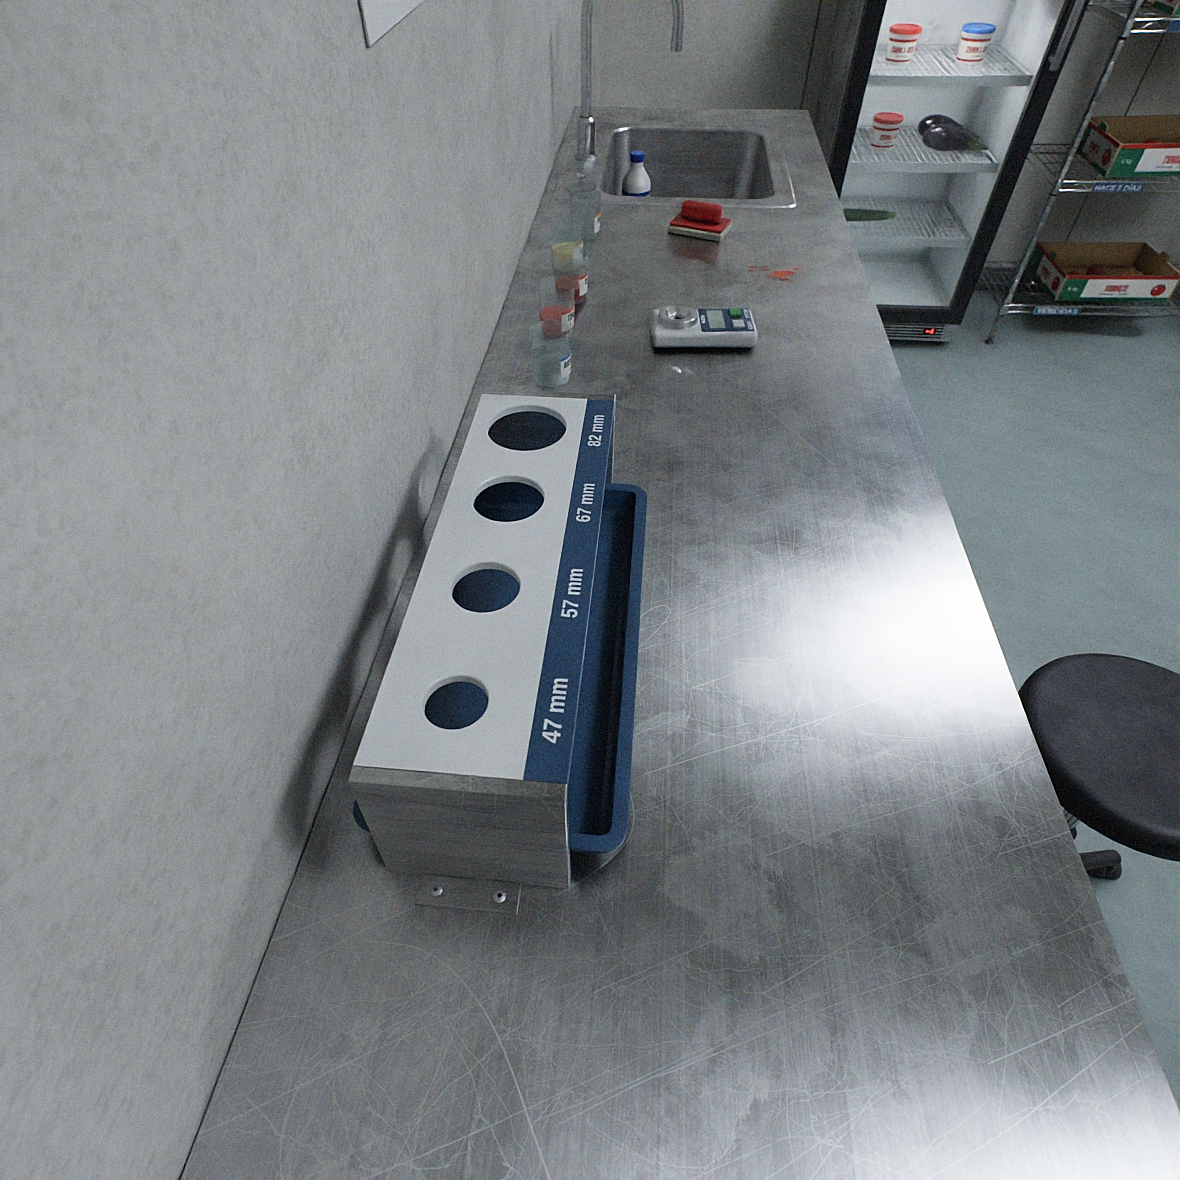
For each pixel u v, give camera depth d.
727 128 1.908
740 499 0.916
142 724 0.402
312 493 0.586
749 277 1.336
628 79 2.854
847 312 1.243
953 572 0.828
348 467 0.653
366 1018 0.530
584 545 0.652
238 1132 0.487
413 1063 0.511
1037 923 0.572
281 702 0.558
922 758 0.669
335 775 0.660
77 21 0.332
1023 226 3.090
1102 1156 0.478
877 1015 0.530
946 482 2.381
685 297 1.285
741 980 0.545
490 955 0.557
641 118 1.980
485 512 0.896
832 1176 0.470
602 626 0.771
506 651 0.571
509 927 0.570
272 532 0.527
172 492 0.413
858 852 0.610
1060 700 1.134
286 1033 0.524
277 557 0.536
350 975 0.549
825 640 0.762
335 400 0.617
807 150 1.795
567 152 1.791
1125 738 1.089
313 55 0.546
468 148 0.986
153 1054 0.436
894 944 0.562
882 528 0.878
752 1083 0.502
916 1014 0.530
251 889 0.534
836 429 1.016
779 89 2.831
